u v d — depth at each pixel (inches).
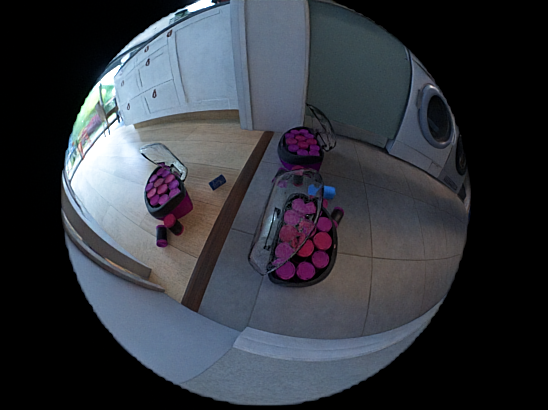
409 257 13.92
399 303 10.35
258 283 14.52
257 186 22.61
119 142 42.98
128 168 28.53
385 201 20.15
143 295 7.77
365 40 10.83
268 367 4.47
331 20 9.95
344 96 22.96
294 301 13.18
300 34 14.15
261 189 22.24
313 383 2.36
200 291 13.61
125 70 20.29
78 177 36.51
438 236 14.22
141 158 30.41
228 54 21.85
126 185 24.58
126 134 47.09
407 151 24.50
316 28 13.05
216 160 26.84
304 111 26.79
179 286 13.87
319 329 10.95
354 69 17.62
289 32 14.27
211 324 10.26
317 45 16.33
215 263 15.83
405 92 15.08
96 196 23.38
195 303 12.70
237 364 4.20
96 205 21.37
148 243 16.92
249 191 22.08
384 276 13.32
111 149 40.78
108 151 40.55
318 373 3.50
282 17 11.49
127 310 3.69
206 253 16.36
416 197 20.29
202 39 18.39
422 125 16.62
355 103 23.13
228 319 12.03
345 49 14.90
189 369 2.17
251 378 2.95
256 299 13.46
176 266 15.34
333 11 7.04
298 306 12.81
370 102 21.46
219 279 14.73
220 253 16.60
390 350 2.99
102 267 5.37
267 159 26.38
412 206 19.12
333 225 14.68
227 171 24.85
